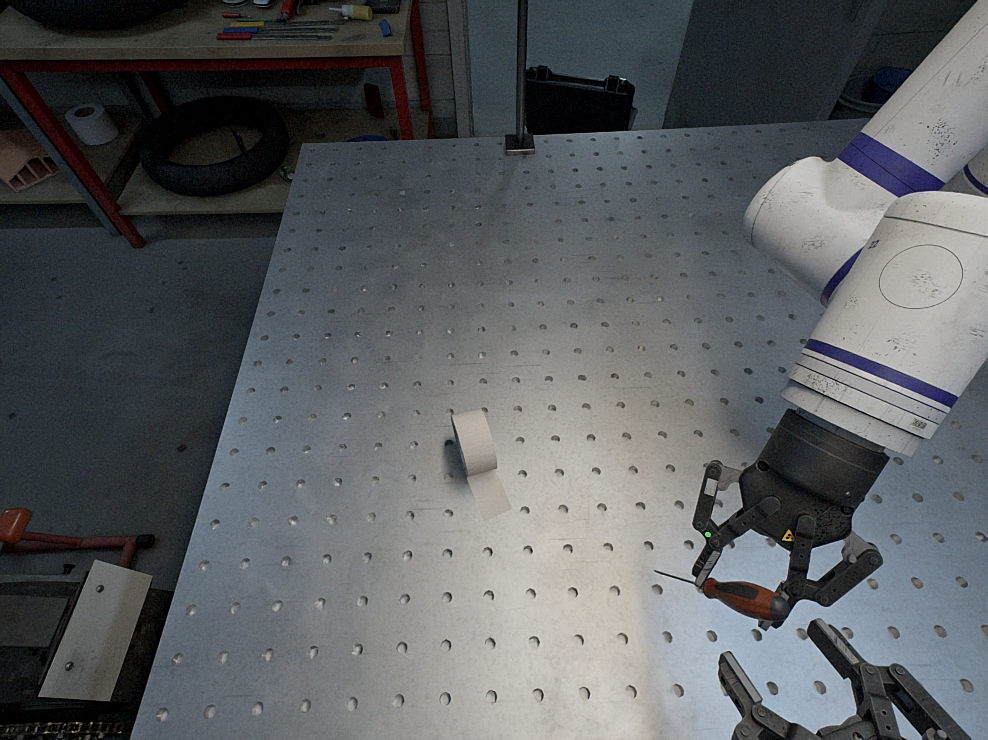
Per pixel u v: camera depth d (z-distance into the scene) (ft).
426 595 2.159
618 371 2.749
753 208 1.865
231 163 7.225
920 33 8.019
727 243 3.256
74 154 6.606
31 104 6.117
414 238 3.344
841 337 1.312
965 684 1.991
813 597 1.445
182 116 7.976
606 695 1.957
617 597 2.140
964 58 1.470
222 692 1.992
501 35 11.150
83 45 5.575
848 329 1.303
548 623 2.092
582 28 11.233
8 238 7.929
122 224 7.431
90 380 6.493
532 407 2.639
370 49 5.578
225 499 2.408
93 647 2.905
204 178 7.182
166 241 7.846
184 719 1.950
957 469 2.417
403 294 3.081
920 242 1.222
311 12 5.942
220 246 7.769
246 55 5.614
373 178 3.689
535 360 2.799
